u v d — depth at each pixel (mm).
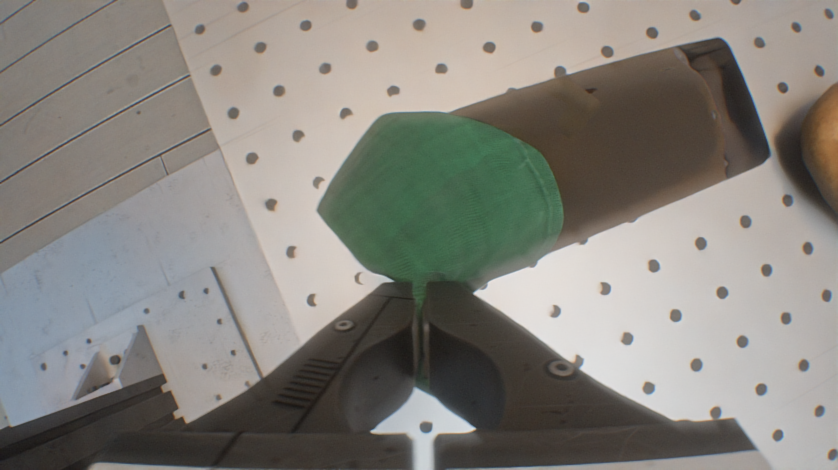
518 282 219
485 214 139
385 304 114
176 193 502
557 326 217
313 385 85
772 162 213
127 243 504
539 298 218
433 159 145
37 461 296
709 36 217
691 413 211
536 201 150
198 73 235
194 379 482
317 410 79
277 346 487
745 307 211
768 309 210
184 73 1006
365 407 101
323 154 228
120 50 1021
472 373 100
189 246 498
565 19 223
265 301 490
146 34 1017
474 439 60
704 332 212
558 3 223
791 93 213
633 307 215
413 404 221
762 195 213
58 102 1028
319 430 75
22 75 1039
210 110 234
